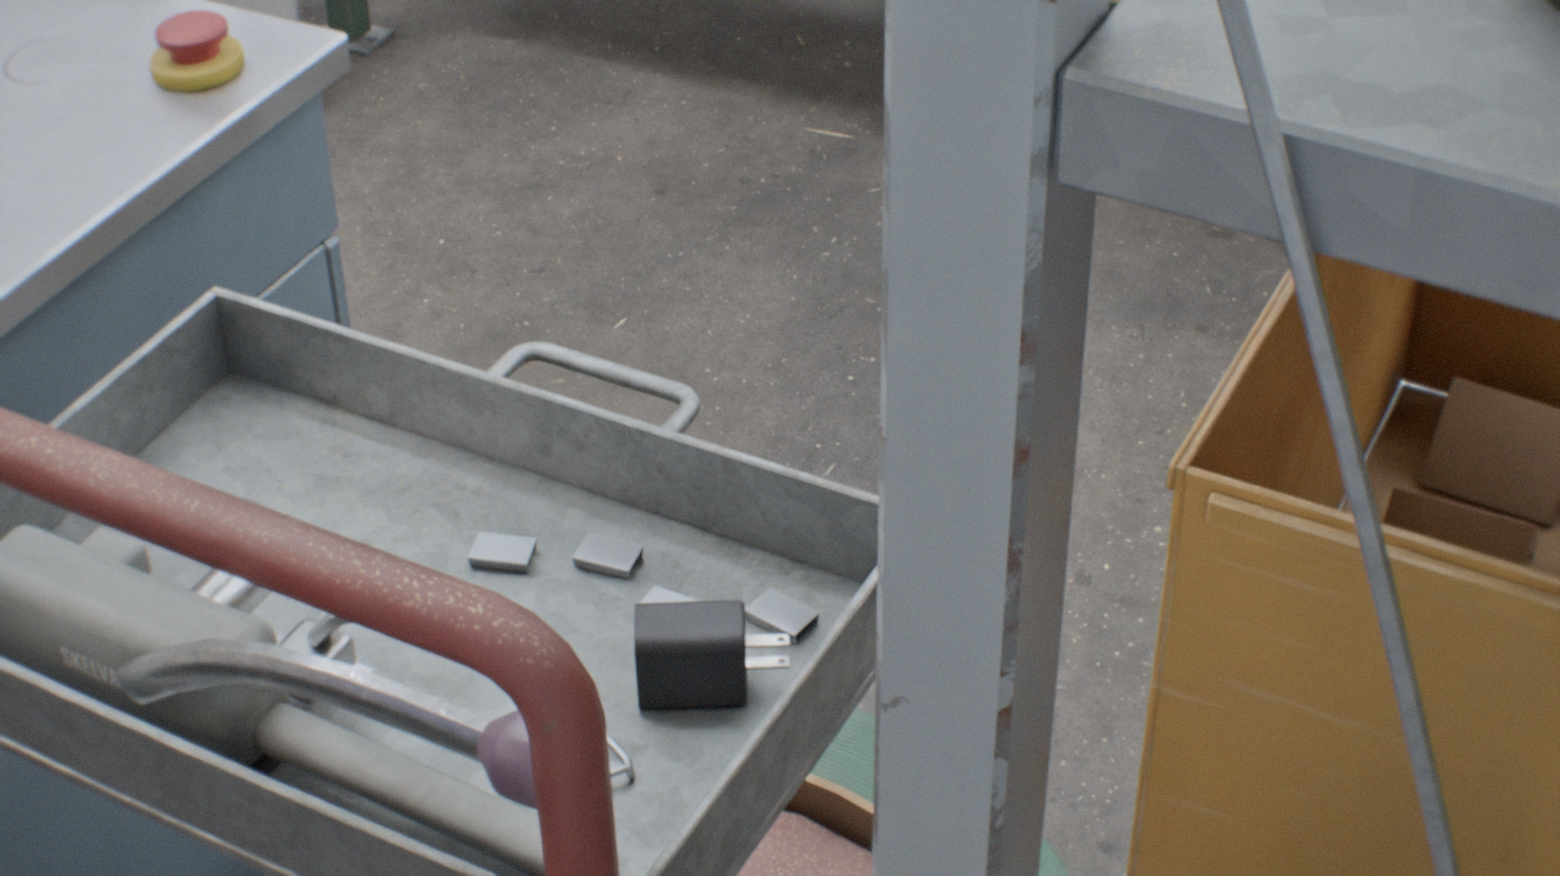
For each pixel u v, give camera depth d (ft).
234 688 3.053
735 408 8.062
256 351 3.860
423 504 3.633
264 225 4.742
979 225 1.720
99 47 4.746
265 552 2.491
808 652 3.352
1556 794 2.200
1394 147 1.529
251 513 2.525
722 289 8.642
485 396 3.642
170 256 4.488
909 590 1.972
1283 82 1.600
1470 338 3.287
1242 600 2.259
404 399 3.742
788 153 9.411
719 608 3.235
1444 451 3.172
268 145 4.675
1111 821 6.503
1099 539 7.476
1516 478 3.128
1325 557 2.158
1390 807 2.316
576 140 9.526
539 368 8.269
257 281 4.776
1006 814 2.098
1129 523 7.536
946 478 1.879
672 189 9.207
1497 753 2.208
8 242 4.150
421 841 3.070
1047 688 2.100
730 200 9.134
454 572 3.504
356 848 2.905
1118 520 7.549
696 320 8.486
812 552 3.484
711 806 2.899
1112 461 7.793
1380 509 3.151
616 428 3.538
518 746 2.675
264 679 2.884
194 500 2.545
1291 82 1.600
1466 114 1.565
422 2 10.559
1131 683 6.945
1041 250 1.717
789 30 10.255
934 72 1.662
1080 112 1.629
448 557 3.531
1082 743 6.751
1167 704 2.386
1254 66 1.514
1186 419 7.969
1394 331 3.183
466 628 2.390
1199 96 1.585
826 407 8.058
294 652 2.863
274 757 3.126
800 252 8.830
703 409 8.061
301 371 3.831
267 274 4.801
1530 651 2.121
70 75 4.653
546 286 8.681
